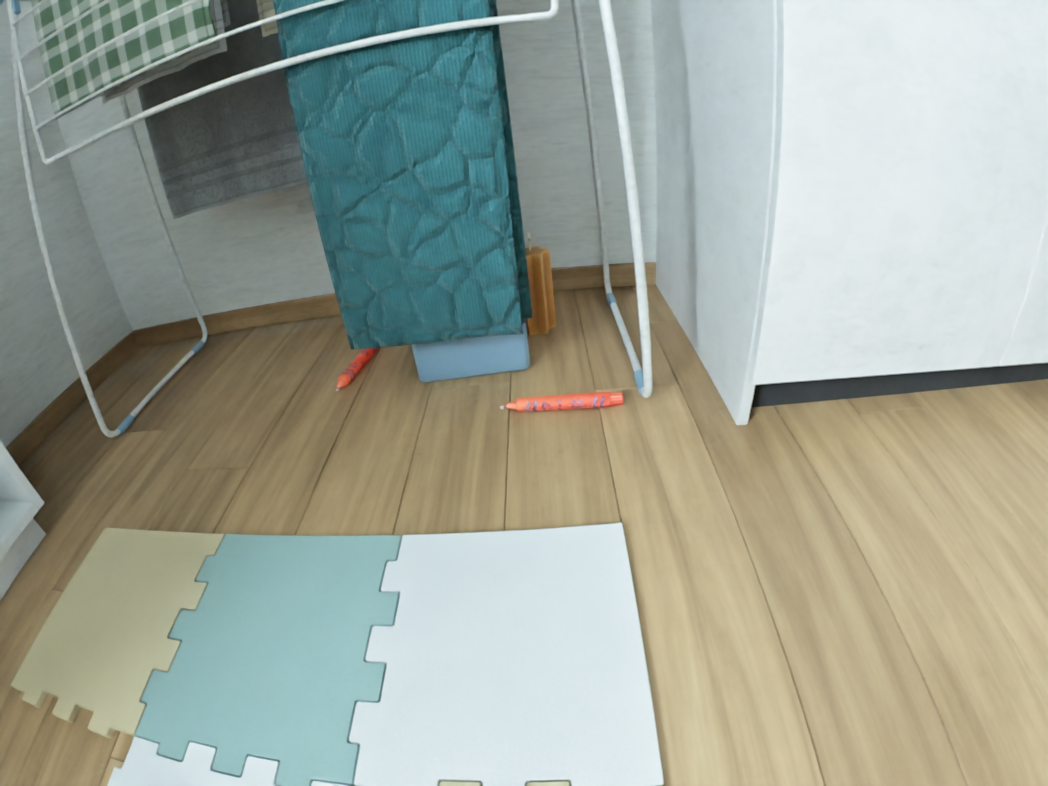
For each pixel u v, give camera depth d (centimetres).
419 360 84.4
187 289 106.5
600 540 54.2
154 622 46.9
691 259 83.7
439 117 57.1
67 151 52.8
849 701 34.9
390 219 64.8
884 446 61.4
